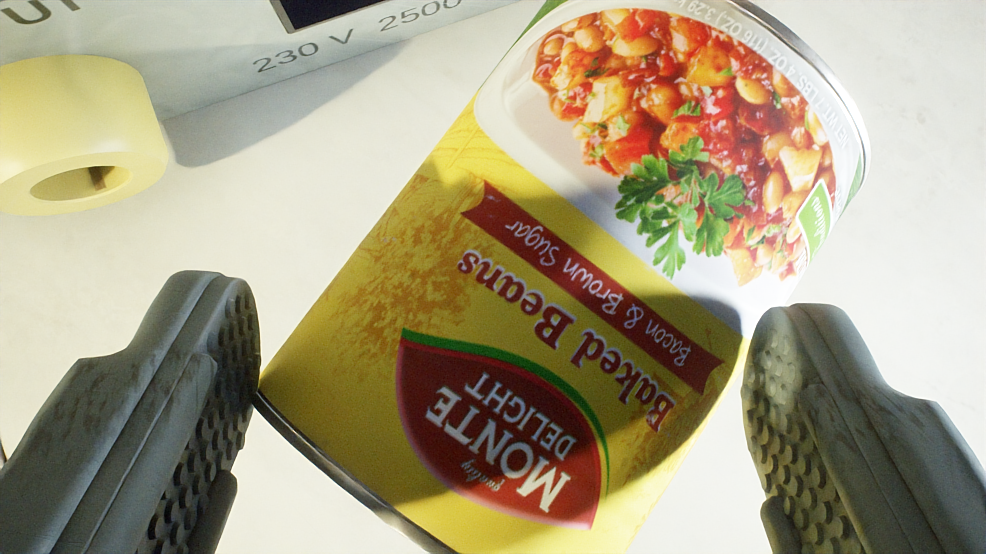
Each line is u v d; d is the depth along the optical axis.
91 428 0.090
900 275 0.412
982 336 0.410
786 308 0.123
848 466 0.094
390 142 0.409
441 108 0.412
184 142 0.405
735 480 0.398
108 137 0.315
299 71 0.405
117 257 0.398
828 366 0.109
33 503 0.081
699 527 0.395
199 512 0.109
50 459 0.086
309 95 0.410
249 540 0.387
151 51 0.334
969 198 0.417
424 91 0.413
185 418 0.096
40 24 0.289
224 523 0.112
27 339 0.393
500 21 0.418
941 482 0.091
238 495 0.389
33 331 0.393
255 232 0.402
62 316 0.394
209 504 0.111
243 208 0.403
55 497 0.082
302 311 0.399
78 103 0.311
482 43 0.416
